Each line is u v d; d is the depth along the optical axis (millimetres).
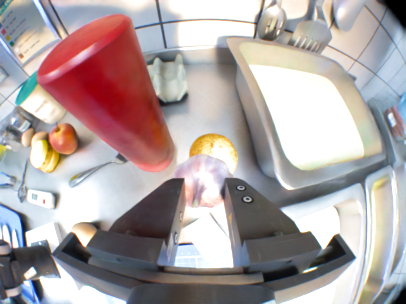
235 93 283
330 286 108
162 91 274
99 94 54
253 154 241
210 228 200
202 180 124
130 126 85
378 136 142
